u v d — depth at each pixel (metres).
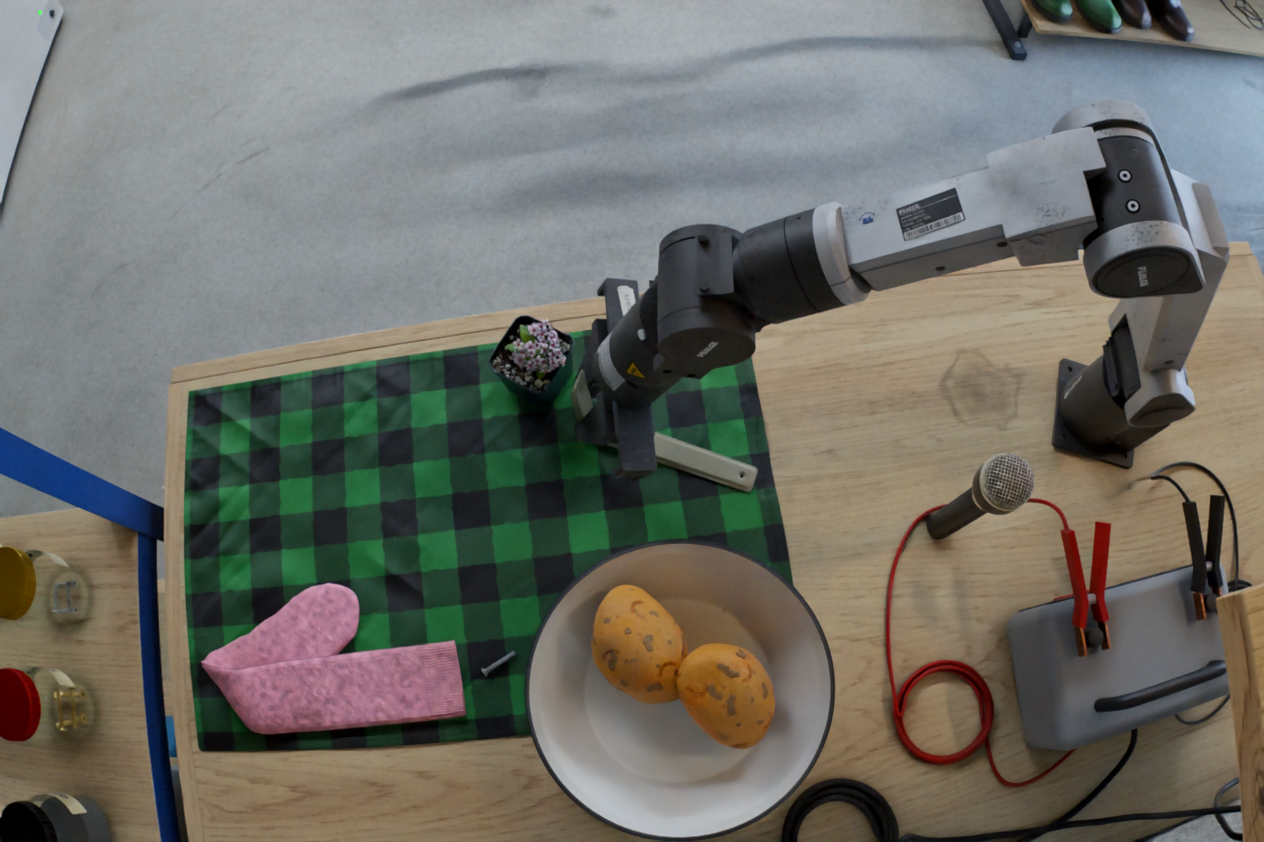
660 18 2.009
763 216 1.821
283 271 1.797
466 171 1.866
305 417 0.738
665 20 2.007
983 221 0.402
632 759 0.638
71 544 0.701
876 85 1.941
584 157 1.873
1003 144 1.891
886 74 1.953
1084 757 0.638
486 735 0.654
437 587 0.691
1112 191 0.370
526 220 1.823
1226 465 0.716
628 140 1.886
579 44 1.983
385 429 0.734
